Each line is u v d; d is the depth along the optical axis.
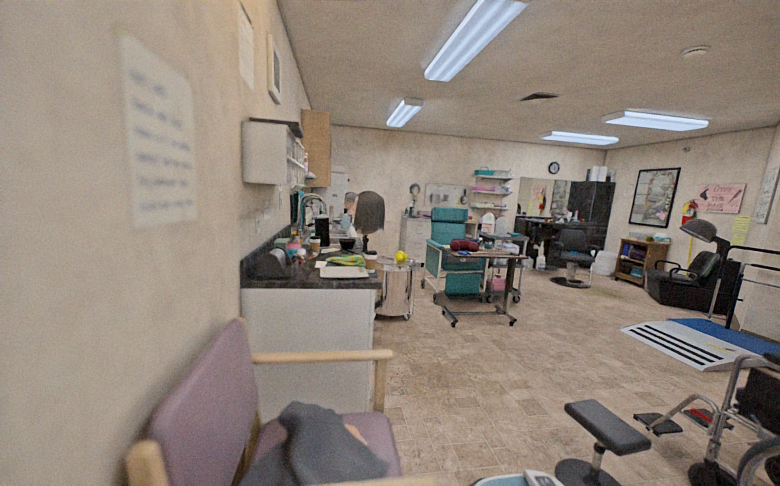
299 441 0.921
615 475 1.484
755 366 2.567
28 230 0.387
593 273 5.774
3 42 0.352
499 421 1.798
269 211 1.783
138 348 0.614
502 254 3.063
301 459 0.887
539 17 1.823
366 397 1.460
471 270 3.714
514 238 3.647
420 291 4.110
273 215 1.904
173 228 0.733
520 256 3.012
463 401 1.955
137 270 0.604
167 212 0.704
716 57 2.175
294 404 1.033
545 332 3.055
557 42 2.097
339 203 4.780
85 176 0.473
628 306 3.994
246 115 1.288
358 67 2.722
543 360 2.516
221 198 1.034
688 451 1.657
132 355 0.596
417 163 5.516
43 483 0.417
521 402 1.978
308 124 3.133
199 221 0.872
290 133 1.379
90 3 0.473
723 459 1.618
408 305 3.092
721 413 1.310
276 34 1.839
